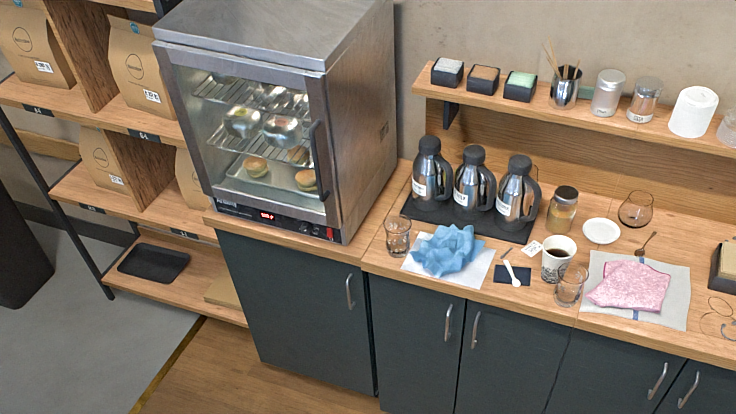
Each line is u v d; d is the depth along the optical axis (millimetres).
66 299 2909
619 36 1514
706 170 1678
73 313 2859
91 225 3041
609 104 1539
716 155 1636
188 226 2257
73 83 2049
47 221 3161
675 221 1791
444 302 1764
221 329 2792
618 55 1549
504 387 1994
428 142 1666
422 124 1915
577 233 1769
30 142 2673
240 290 2190
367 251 1741
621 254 1714
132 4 1555
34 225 3203
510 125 1782
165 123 1929
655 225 1783
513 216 1721
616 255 1712
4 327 2818
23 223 2739
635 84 1497
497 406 2098
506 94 1609
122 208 2319
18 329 2810
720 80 1511
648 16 1457
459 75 1640
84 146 2253
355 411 2537
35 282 2906
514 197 1666
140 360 2700
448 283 1667
